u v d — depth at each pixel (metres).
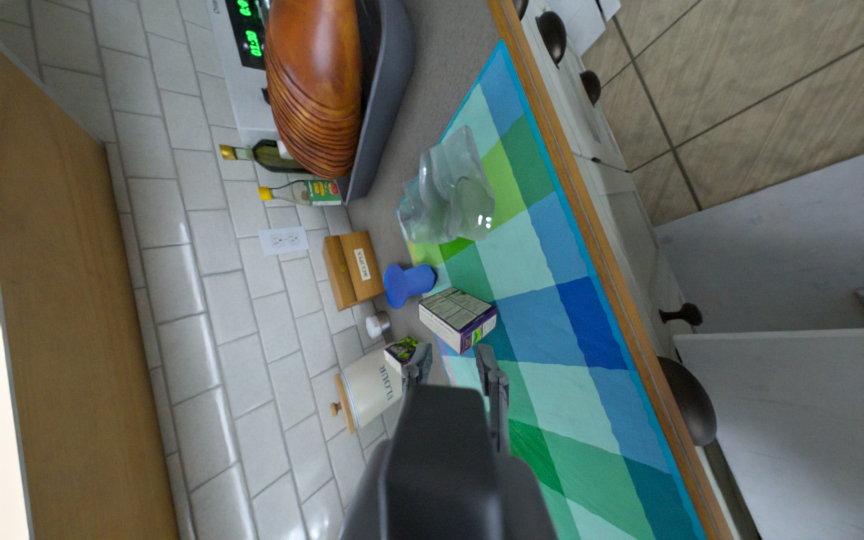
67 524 0.220
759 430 0.205
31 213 0.262
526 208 0.188
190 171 0.478
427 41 0.243
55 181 0.301
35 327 0.236
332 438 0.504
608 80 0.710
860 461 0.170
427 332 0.398
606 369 0.164
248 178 0.541
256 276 0.498
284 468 0.441
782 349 0.186
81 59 0.425
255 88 0.532
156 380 0.376
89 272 0.315
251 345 0.461
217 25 0.523
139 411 0.336
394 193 0.387
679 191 0.638
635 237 0.433
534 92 0.164
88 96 0.417
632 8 0.639
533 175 0.177
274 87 0.298
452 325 0.210
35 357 0.230
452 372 0.353
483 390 0.117
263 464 0.425
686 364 0.234
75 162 0.341
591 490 0.196
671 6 0.585
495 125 0.195
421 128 0.284
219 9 0.534
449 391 0.052
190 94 0.517
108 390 0.297
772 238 0.530
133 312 0.375
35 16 0.404
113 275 0.355
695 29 0.562
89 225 0.336
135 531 0.284
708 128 0.577
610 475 0.179
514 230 0.202
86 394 0.269
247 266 0.493
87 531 0.235
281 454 0.444
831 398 0.174
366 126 0.293
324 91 0.290
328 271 0.543
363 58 0.371
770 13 0.484
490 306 0.240
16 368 0.213
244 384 0.439
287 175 0.602
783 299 0.536
